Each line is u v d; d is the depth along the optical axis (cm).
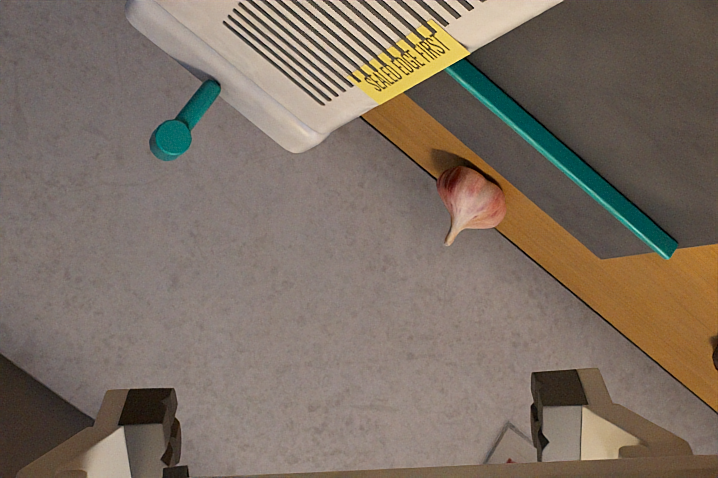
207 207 85.3
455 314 91.3
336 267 88.3
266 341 85.9
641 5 48.6
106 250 82.6
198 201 85.1
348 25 53.7
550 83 58.6
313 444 86.5
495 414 91.7
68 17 83.0
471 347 91.5
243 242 86.0
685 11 47.2
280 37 59.5
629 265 83.6
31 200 81.1
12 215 80.6
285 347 86.4
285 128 70.3
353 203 89.2
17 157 81.0
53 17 82.7
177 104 85.2
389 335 89.3
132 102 84.1
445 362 90.7
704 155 55.7
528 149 66.4
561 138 62.9
